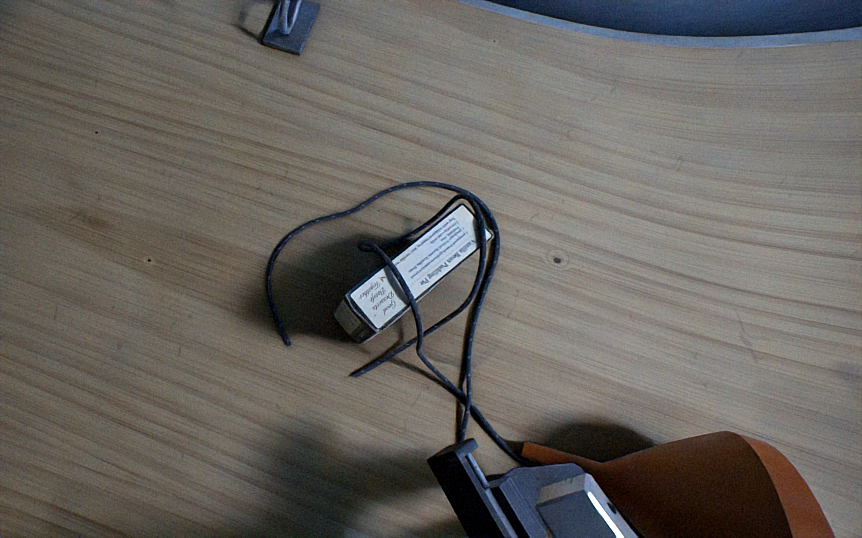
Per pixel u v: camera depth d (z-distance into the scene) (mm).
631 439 370
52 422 376
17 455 370
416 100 448
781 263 405
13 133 442
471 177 428
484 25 469
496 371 384
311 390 381
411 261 315
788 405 379
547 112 444
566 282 402
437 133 439
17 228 418
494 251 407
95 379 385
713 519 283
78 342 392
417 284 312
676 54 456
